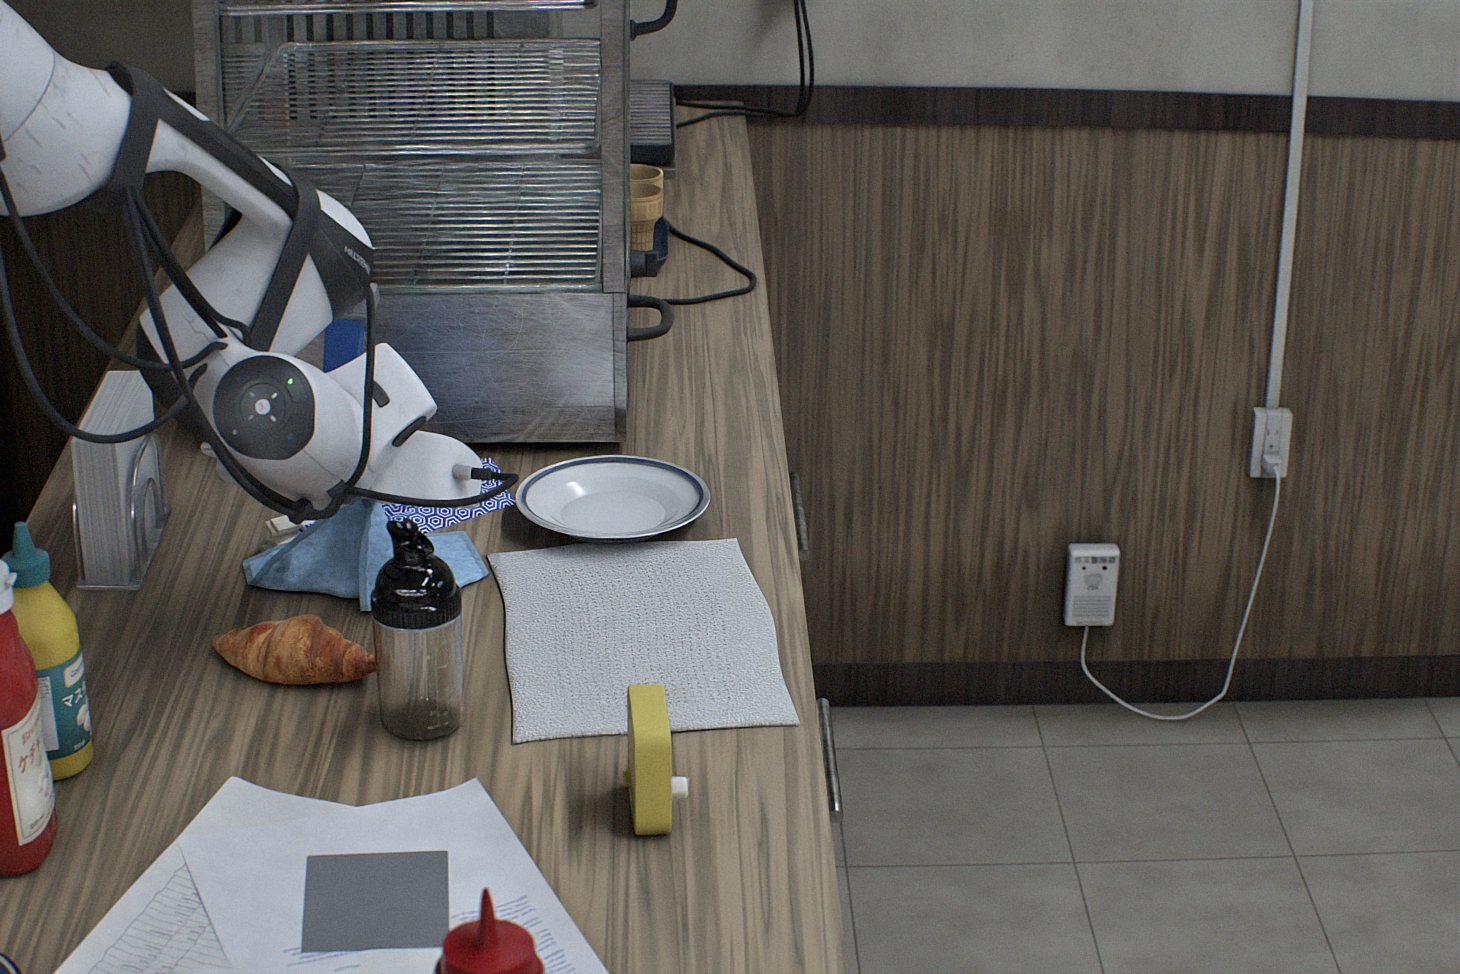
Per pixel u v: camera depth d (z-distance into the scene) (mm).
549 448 2192
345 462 1710
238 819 1630
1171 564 3525
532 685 1800
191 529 2034
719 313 2500
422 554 1682
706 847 1614
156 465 2040
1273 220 3309
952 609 3543
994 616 3550
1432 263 3341
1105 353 3385
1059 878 3195
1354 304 3364
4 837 1542
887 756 3474
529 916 1533
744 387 2324
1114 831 3298
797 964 1496
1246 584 3543
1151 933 3080
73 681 1649
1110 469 3459
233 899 1544
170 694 1783
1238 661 3590
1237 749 3494
